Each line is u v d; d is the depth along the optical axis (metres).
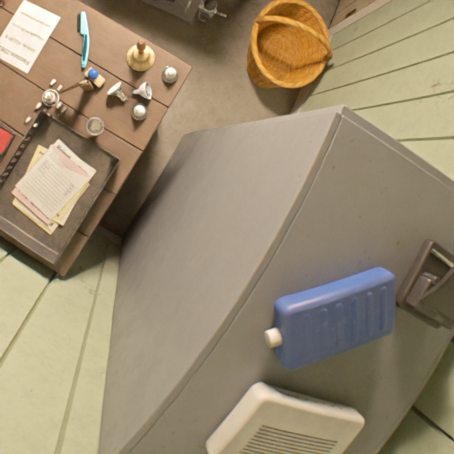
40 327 0.581
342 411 0.268
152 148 1.646
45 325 0.597
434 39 0.841
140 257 0.889
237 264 0.380
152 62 0.960
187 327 0.379
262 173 0.486
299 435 0.254
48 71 0.949
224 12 1.819
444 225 0.349
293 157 0.419
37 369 0.453
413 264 0.334
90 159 0.898
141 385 0.362
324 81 1.515
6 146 0.886
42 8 0.989
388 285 0.300
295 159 0.411
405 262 0.338
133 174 1.614
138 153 0.911
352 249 0.342
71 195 0.867
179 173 1.130
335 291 0.304
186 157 1.187
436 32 0.844
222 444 0.254
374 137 0.373
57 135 0.907
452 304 0.277
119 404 0.369
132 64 0.952
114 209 1.573
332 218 0.350
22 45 0.960
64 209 0.858
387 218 0.351
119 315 0.692
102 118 0.927
